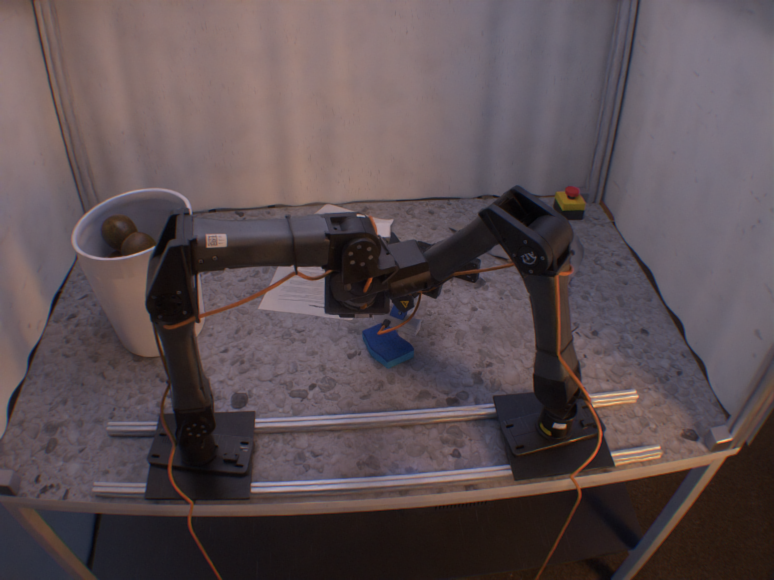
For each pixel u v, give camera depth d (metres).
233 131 1.477
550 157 1.606
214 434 1.012
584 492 1.515
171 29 1.278
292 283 1.377
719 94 1.022
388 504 0.977
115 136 1.439
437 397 1.127
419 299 1.112
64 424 1.054
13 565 1.487
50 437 1.027
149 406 1.100
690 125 1.156
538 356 0.926
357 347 1.228
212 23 1.280
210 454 0.966
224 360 1.197
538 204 0.845
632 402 1.105
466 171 1.617
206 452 0.954
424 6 1.305
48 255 1.316
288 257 0.745
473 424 1.078
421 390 1.141
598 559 1.582
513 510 1.483
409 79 1.427
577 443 1.008
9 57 1.057
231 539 1.413
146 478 0.975
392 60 1.391
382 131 1.520
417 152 1.568
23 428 1.038
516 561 1.369
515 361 1.197
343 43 1.353
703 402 1.099
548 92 1.482
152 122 1.430
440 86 1.454
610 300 1.339
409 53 1.381
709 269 1.144
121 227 1.134
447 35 1.363
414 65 1.403
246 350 1.220
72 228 1.470
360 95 1.452
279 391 1.137
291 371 1.177
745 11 0.878
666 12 1.158
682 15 1.094
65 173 1.420
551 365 0.913
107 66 1.312
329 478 0.990
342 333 1.259
